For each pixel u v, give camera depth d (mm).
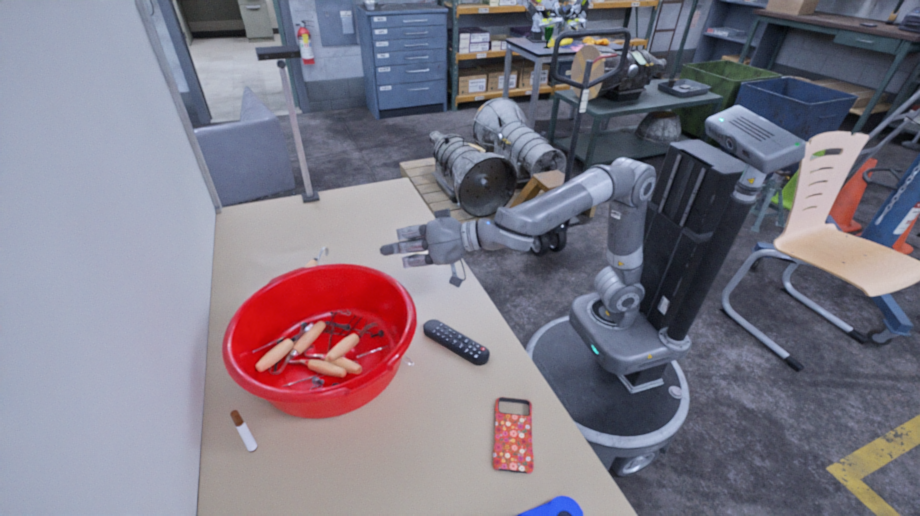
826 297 2336
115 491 512
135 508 546
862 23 4036
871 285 1673
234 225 1426
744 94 3421
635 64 3146
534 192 2402
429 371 972
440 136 3029
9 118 480
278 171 2451
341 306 1100
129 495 540
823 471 1573
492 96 4660
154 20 3580
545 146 2779
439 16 3983
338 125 4202
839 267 1776
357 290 1073
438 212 883
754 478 1548
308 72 4250
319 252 1274
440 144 2852
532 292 2319
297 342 983
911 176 1900
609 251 1208
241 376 783
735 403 1794
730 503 1478
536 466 805
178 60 3797
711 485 1525
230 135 2221
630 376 1513
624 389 1525
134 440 583
